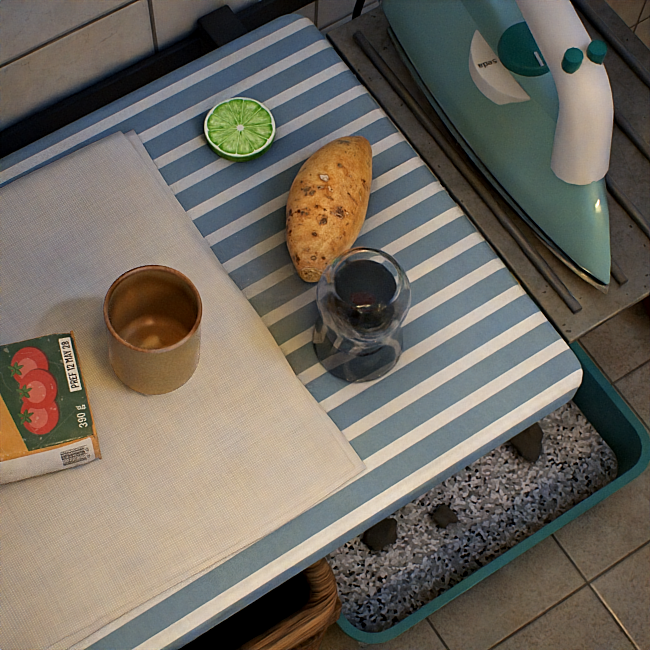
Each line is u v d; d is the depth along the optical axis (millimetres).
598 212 869
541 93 882
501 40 891
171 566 816
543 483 1719
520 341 889
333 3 1130
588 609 1702
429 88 959
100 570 814
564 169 860
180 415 858
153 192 926
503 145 903
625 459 1707
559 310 906
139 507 832
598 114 823
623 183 950
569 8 832
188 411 860
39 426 792
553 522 1614
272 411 860
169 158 942
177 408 860
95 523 827
